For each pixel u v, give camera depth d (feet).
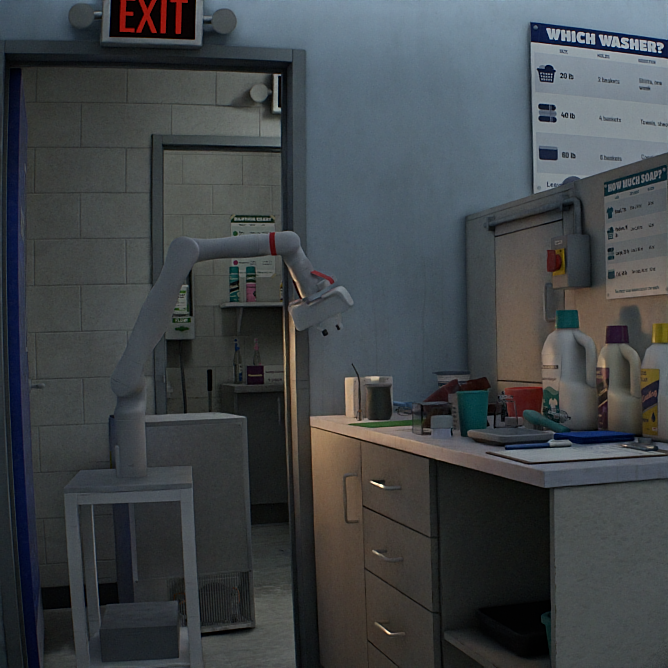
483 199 11.801
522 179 11.975
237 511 13.400
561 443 7.162
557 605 5.950
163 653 9.811
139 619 10.031
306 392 11.103
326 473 10.440
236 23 10.415
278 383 21.868
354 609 9.704
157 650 9.793
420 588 7.917
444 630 7.699
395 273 11.446
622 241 8.529
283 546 19.564
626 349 7.926
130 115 14.680
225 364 22.905
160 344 15.027
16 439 10.454
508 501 7.847
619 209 8.547
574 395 8.449
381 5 11.211
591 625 6.043
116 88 14.572
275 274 23.227
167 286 9.880
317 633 11.273
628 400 7.808
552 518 5.935
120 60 10.345
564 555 5.951
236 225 22.825
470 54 11.649
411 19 11.355
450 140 11.611
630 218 8.394
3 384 9.997
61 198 14.370
